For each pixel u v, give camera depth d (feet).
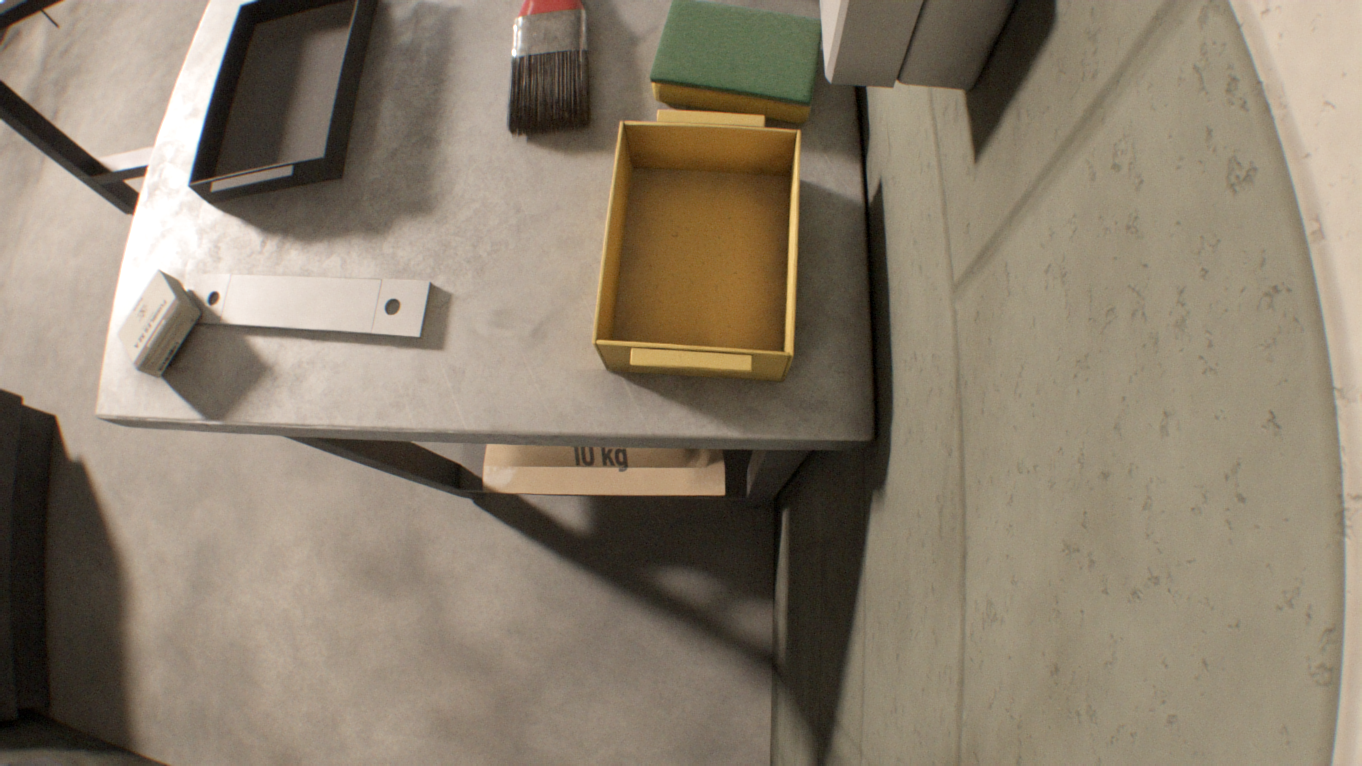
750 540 4.147
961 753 0.843
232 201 1.569
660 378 1.472
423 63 1.641
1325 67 0.269
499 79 1.625
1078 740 0.546
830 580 2.024
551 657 4.002
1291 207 0.317
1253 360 0.362
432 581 4.087
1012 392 0.767
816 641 2.252
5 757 2.677
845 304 1.504
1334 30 0.254
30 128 3.193
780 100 1.505
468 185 1.565
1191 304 0.430
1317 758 0.261
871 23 0.732
